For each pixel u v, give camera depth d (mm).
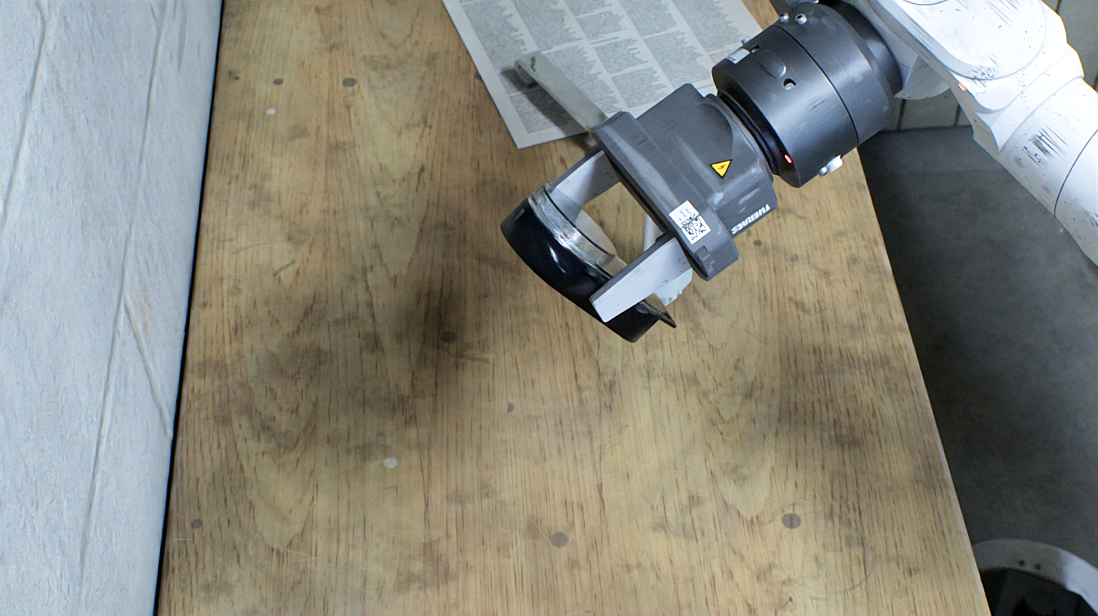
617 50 1458
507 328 1239
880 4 916
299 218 1324
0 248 810
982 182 2560
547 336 1233
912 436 1162
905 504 1123
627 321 964
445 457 1158
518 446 1163
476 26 1485
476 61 1451
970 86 896
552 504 1129
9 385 805
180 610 1078
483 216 1321
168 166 1233
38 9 912
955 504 1123
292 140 1388
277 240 1308
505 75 1438
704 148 937
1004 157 927
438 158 1369
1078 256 2448
